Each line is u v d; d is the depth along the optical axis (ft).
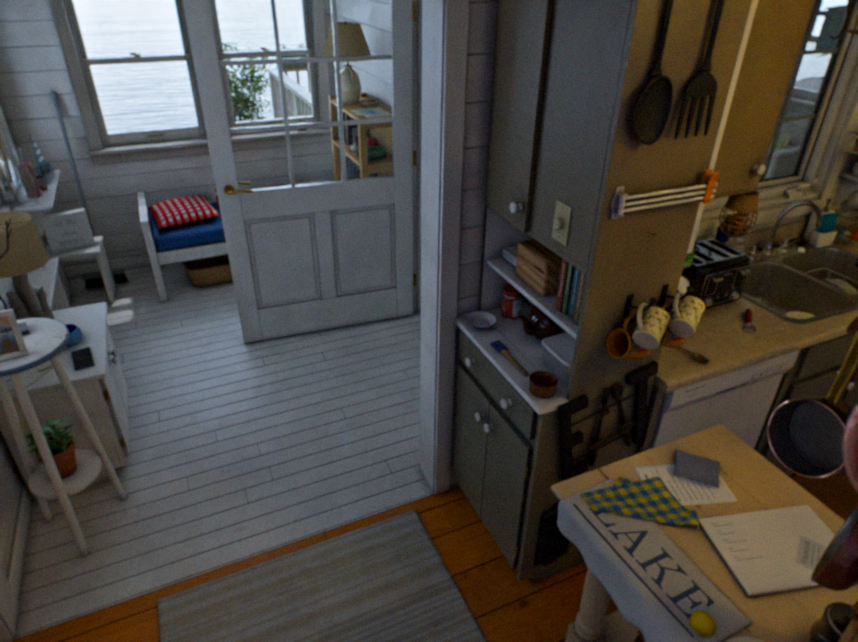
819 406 3.199
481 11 5.747
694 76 4.721
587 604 5.928
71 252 12.626
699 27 4.518
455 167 6.367
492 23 5.848
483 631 7.081
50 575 7.639
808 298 8.451
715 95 4.824
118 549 7.975
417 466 9.312
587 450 6.584
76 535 7.701
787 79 6.403
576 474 6.599
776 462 8.449
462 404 7.826
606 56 4.575
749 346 6.940
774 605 4.231
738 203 7.281
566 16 4.899
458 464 8.415
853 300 7.871
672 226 5.438
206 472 9.149
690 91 4.697
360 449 9.610
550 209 5.655
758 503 5.008
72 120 12.903
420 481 9.052
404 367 11.503
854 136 8.420
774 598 4.276
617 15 4.389
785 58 6.247
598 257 5.234
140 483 8.948
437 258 6.906
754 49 6.014
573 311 5.939
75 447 7.703
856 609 3.085
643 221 5.253
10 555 7.540
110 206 14.016
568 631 6.382
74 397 7.561
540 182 5.715
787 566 4.465
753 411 7.586
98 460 8.005
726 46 4.712
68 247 12.648
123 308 13.220
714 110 4.979
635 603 4.276
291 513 8.510
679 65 4.609
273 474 9.132
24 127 12.611
